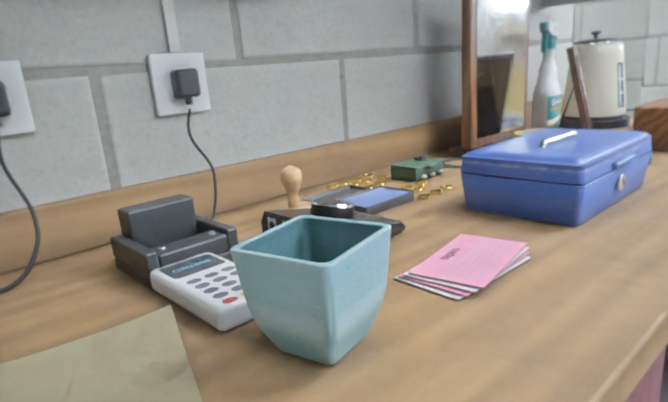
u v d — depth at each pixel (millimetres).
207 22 752
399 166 912
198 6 739
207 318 430
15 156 610
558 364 345
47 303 510
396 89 1063
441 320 416
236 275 480
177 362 384
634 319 394
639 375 368
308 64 893
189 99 718
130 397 346
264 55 829
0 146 580
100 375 374
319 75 914
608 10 2946
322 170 926
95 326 453
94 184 678
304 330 346
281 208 729
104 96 669
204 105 756
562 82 1593
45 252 630
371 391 333
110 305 494
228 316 420
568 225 609
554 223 621
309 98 906
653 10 2345
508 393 320
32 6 599
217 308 418
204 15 747
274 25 833
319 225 414
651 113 981
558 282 467
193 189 755
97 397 348
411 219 687
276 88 854
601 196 633
